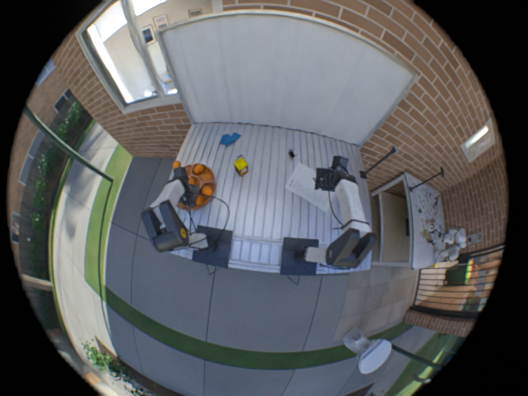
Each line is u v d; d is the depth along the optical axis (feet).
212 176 2.701
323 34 0.990
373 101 1.819
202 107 2.736
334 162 1.607
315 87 2.015
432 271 4.058
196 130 3.142
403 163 3.221
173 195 1.300
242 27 1.069
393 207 4.663
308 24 0.887
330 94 2.073
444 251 1.913
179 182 1.509
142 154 5.758
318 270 2.171
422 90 0.951
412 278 4.172
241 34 1.193
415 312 2.823
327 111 2.480
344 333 3.652
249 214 2.549
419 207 3.031
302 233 2.465
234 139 2.999
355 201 1.116
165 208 0.977
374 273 4.497
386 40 0.608
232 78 2.053
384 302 3.963
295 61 1.586
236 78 2.058
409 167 3.235
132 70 1.653
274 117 2.929
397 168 3.580
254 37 1.240
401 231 4.320
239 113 2.946
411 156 2.767
